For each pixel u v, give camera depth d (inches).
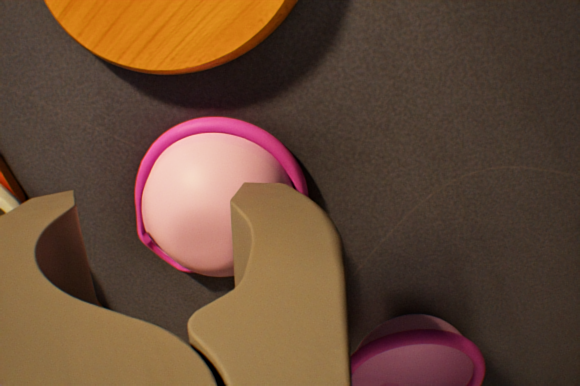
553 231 7.51
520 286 8.19
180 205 6.51
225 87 6.84
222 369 2.51
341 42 6.34
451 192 7.34
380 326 8.24
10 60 6.87
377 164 7.23
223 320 2.88
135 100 7.07
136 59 6.32
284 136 7.15
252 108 6.97
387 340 7.47
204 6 5.87
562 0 5.56
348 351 2.64
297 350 2.64
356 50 6.38
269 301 3.05
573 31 5.76
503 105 6.51
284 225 4.08
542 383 9.68
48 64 6.87
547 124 6.56
